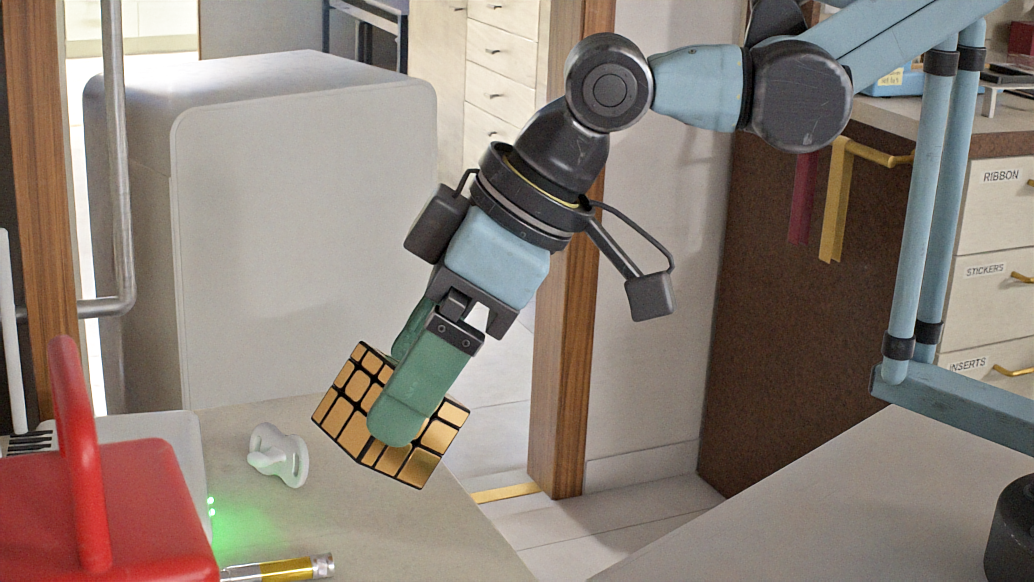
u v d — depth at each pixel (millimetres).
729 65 612
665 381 2490
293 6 5586
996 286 1919
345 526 774
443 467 855
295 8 5593
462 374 3039
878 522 811
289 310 2047
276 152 1938
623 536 2347
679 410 2533
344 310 2127
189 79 2023
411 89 2082
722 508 824
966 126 793
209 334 1953
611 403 2450
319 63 2201
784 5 651
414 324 731
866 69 637
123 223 1003
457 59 4121
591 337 2364
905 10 625
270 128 1917
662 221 2351
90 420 344
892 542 786
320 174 2008
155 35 7248
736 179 2344
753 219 2306
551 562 2251
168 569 358
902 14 626
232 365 2001
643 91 612
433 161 2163
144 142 1880
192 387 1960
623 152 2261
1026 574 698
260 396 2058
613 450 2494
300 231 2015
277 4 5551
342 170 2036
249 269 1969
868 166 1982
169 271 1889
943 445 923
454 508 802
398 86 2062
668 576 743
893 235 1944
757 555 769
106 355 2209
